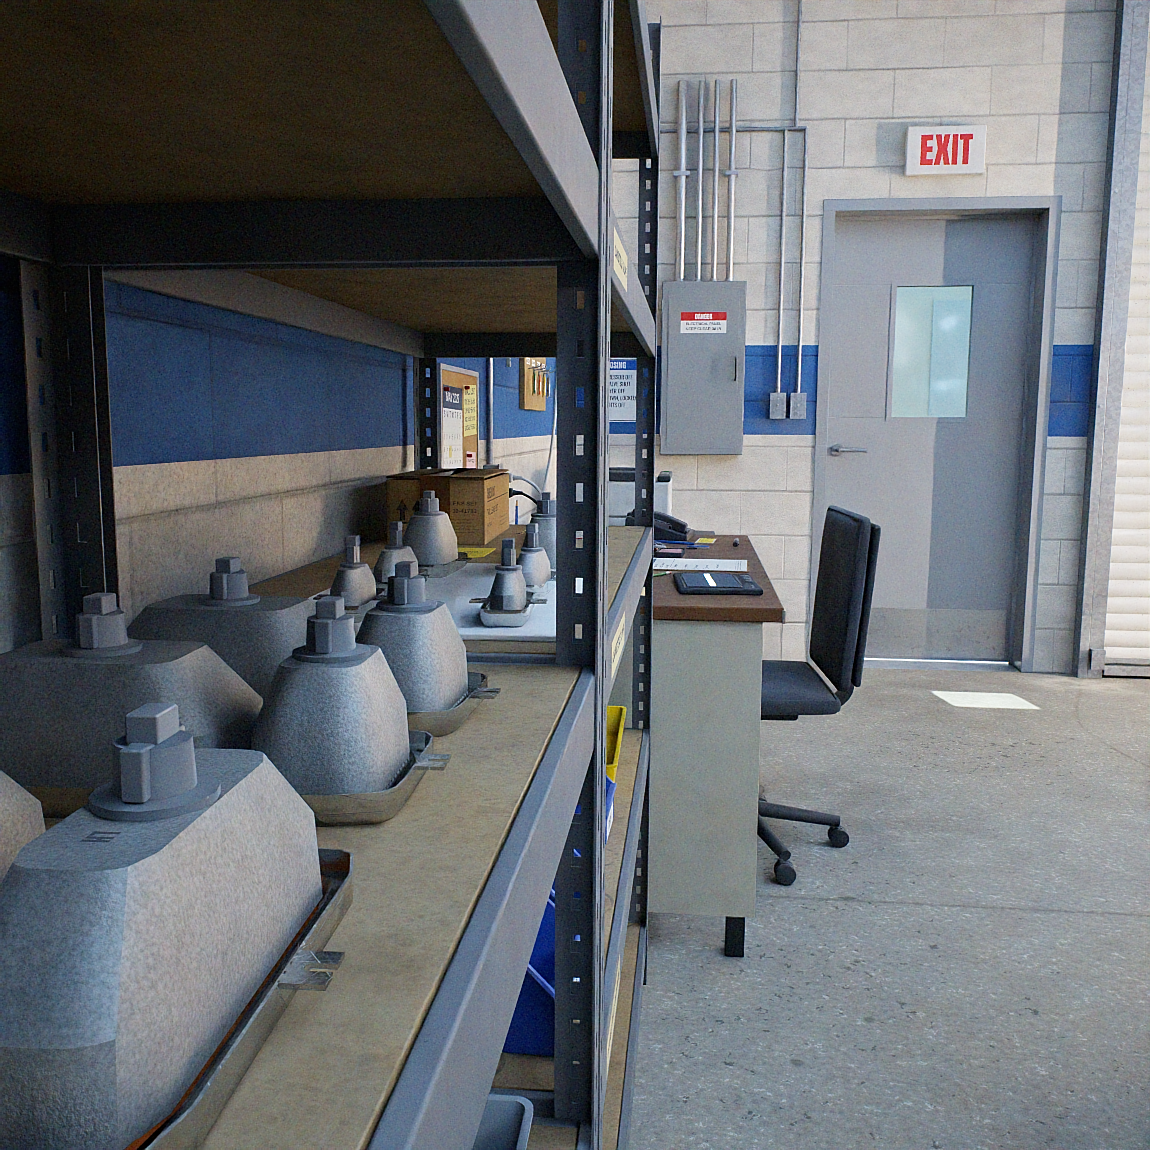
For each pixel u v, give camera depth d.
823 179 4.836
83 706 0.547
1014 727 4.104
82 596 0.934
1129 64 4.567
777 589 5.097
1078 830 3.060
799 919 2.500
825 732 4.025
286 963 0.381
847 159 4.814
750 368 4.978
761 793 3.134
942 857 2.864
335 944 0.410
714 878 2.301
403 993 0.375
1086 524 4.847
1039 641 4.999
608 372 0.906
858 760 3.690
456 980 0.386
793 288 4.911
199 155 0.713
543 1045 1.039
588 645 0.892
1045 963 2.301
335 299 1.539
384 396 1.972
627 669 2.262
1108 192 4.665
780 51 4.785
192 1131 0.284
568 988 0.934
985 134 4.699
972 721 4.185
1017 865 2.814
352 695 0.543
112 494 0.943
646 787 2.186
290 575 1.401
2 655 0.572
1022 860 2.847
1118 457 4.808
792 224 4.875
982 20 4.682
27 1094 0.272
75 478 0.923
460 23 0.348
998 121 4.728
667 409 4.916
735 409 4.884
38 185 0.806
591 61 0.832
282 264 0.903
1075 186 4.729
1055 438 4.875
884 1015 2.095
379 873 0.475
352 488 1.796
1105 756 3.749
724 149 4.864
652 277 2.054
